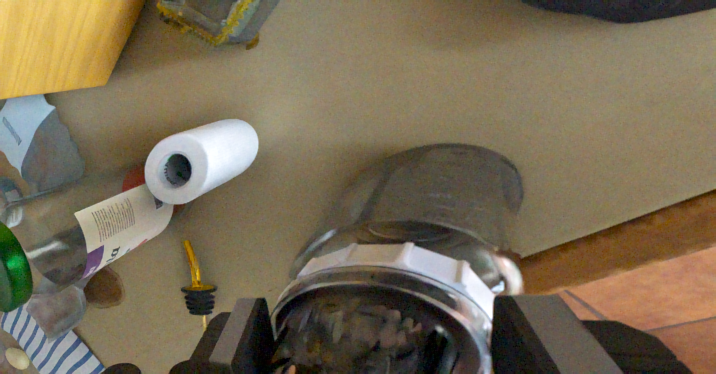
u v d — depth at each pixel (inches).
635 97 4.17
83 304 16.10
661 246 4.41
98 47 8.59
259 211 8.65
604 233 4.77
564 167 4.82
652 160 4.24
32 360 26.78
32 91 8.50
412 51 5.56
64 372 22.78
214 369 2.83
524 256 5.47
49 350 23.33
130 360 16.19
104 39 8.47
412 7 5.37
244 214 9.00
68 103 12.57
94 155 12.59
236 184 8.85
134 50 9.61
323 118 6.87
